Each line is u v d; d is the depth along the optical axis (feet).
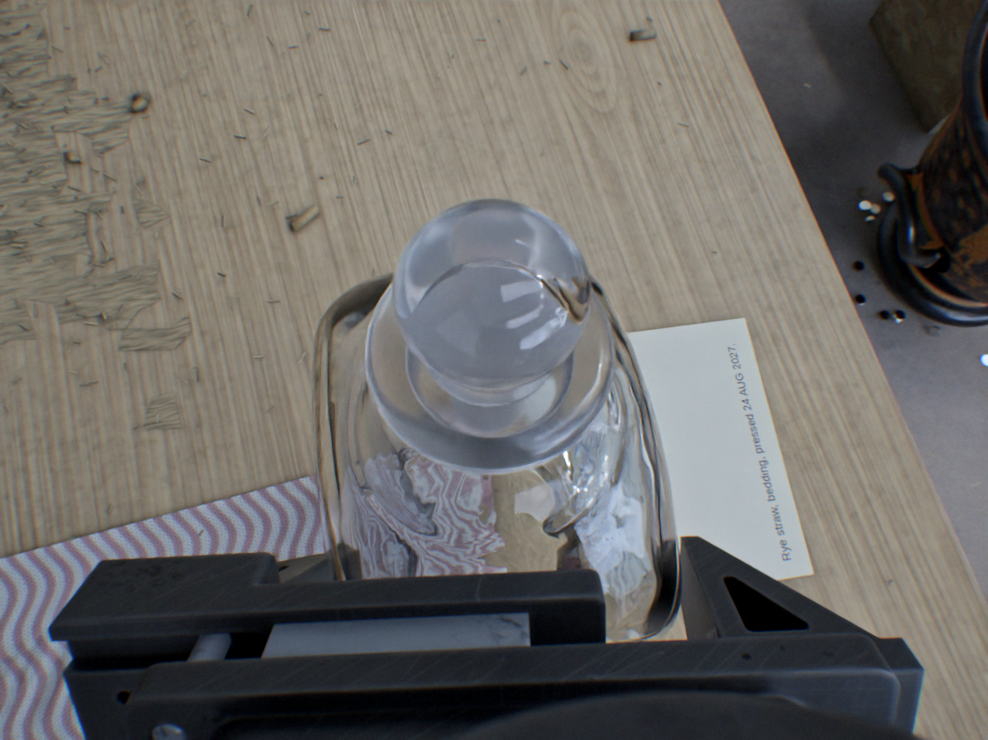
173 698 0.347
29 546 1.233
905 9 4.959
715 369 1.388
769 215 1.494
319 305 1.383
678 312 1.422
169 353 1.340
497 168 1.488
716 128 1.546
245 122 1.484
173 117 1.477
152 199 1.424
